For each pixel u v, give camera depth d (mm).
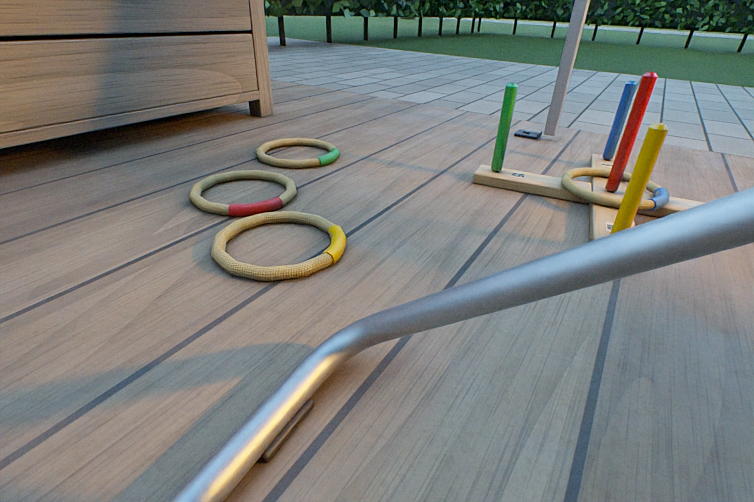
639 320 388
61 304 368
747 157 881
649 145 422
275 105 1092
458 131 952
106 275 409
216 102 859
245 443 238
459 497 240
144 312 364
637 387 317
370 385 307
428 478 248
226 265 414
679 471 260
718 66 2684
